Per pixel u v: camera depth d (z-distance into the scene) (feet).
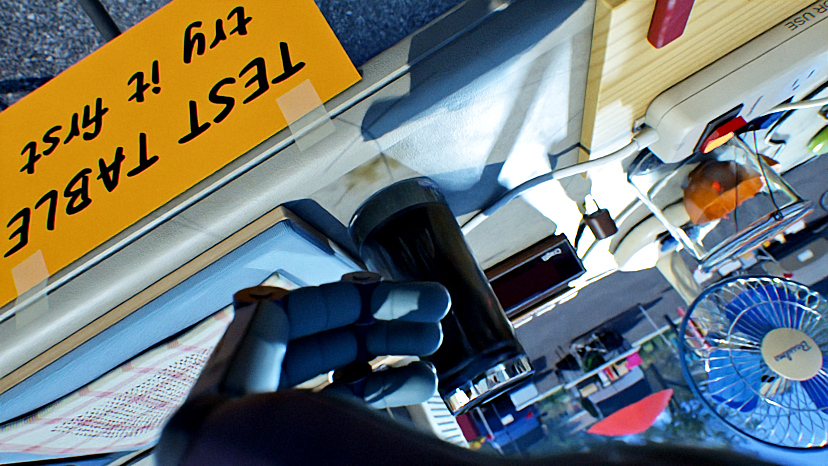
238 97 0.949
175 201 0.905
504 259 1.813
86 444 1.206
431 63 0.849
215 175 0.900
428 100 0.846
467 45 0.841
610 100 1.040
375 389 0.502
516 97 0.955
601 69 0.930
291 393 0.225
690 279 2.485
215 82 0.984
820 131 2.418
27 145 1.083
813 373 1.952
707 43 1.025
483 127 0.990
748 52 1.089
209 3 1.078
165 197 0.909
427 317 0.476
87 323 0.928
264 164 0.875
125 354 0.949
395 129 0.864
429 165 1.017
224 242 0.896
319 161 0.857
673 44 0.964
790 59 1.059
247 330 0.342
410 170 1.000
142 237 0.896
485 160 1.110
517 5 0.841
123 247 0.907
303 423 0.204
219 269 0.875
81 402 0.998
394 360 2.156
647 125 1.186
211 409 0.246
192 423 0.237
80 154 1.024
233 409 0.226
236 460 0.200
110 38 2.054
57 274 0.924
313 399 0.218
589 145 1.202
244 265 0.879
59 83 1.121
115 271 0.886
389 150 0.908
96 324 0.919
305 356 0.467
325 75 0.905
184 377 1.147
